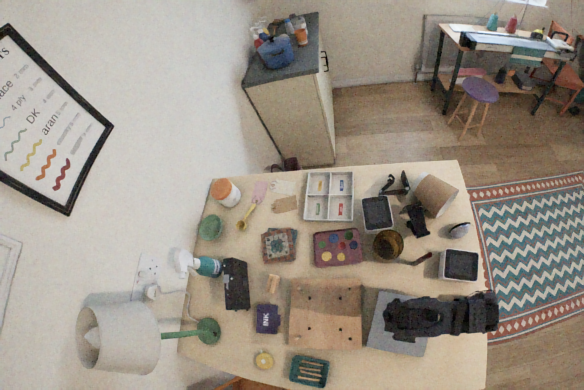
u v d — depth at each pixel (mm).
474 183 1294
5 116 182
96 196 403
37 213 259
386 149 1663
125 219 481
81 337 252
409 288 479
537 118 1283
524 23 960
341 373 423
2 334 137
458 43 1059
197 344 554
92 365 223
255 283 609
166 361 506
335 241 594
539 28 942
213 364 511
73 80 322
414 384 353
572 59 668
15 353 145
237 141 1094
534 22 925
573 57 636
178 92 683
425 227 494
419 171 620
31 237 240
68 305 287
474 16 1138
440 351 373
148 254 541
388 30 1531
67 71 302
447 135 1544
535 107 1246
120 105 464
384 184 638
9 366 125
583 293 597
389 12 1379
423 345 385
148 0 483
